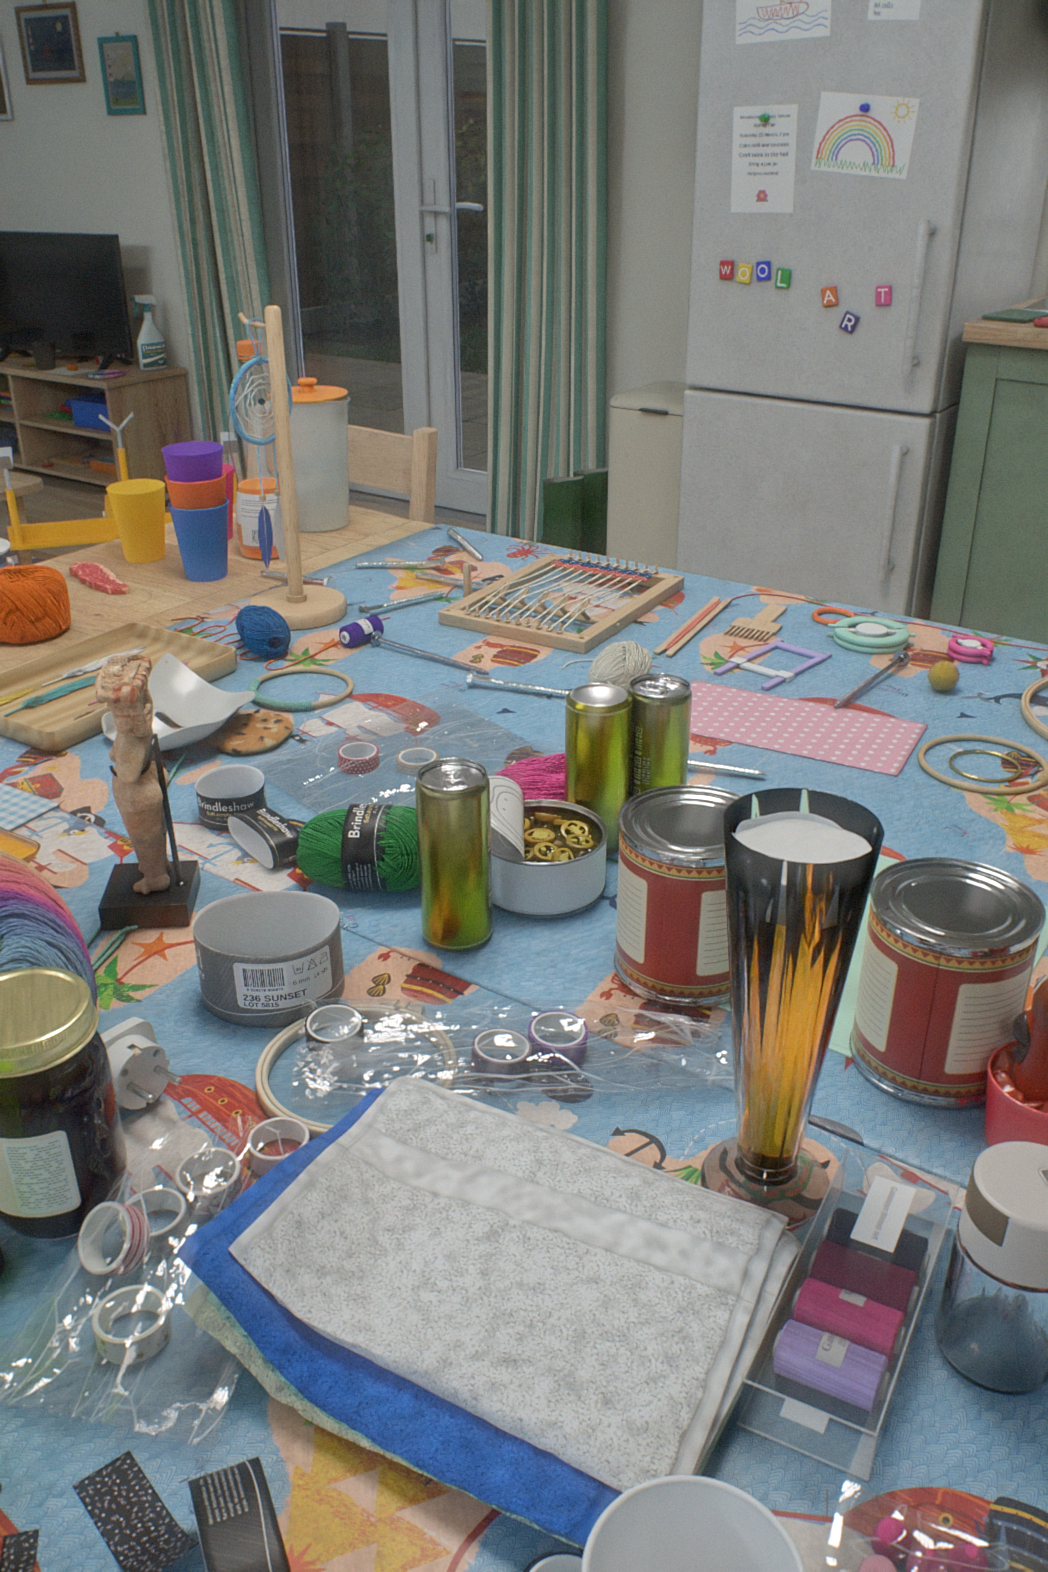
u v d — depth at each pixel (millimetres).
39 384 5134
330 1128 744
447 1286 641
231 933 931
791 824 677
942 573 3001
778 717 1319
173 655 1475
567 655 1480
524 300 3952
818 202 2749
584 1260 656
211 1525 528
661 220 3680
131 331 5099
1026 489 2830
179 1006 900
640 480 3520
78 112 4820
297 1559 552
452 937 947
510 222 3848
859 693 1380
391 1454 593
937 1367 637
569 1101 812
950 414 2899
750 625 1550
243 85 4235
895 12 2525
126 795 945
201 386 4791
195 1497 542
